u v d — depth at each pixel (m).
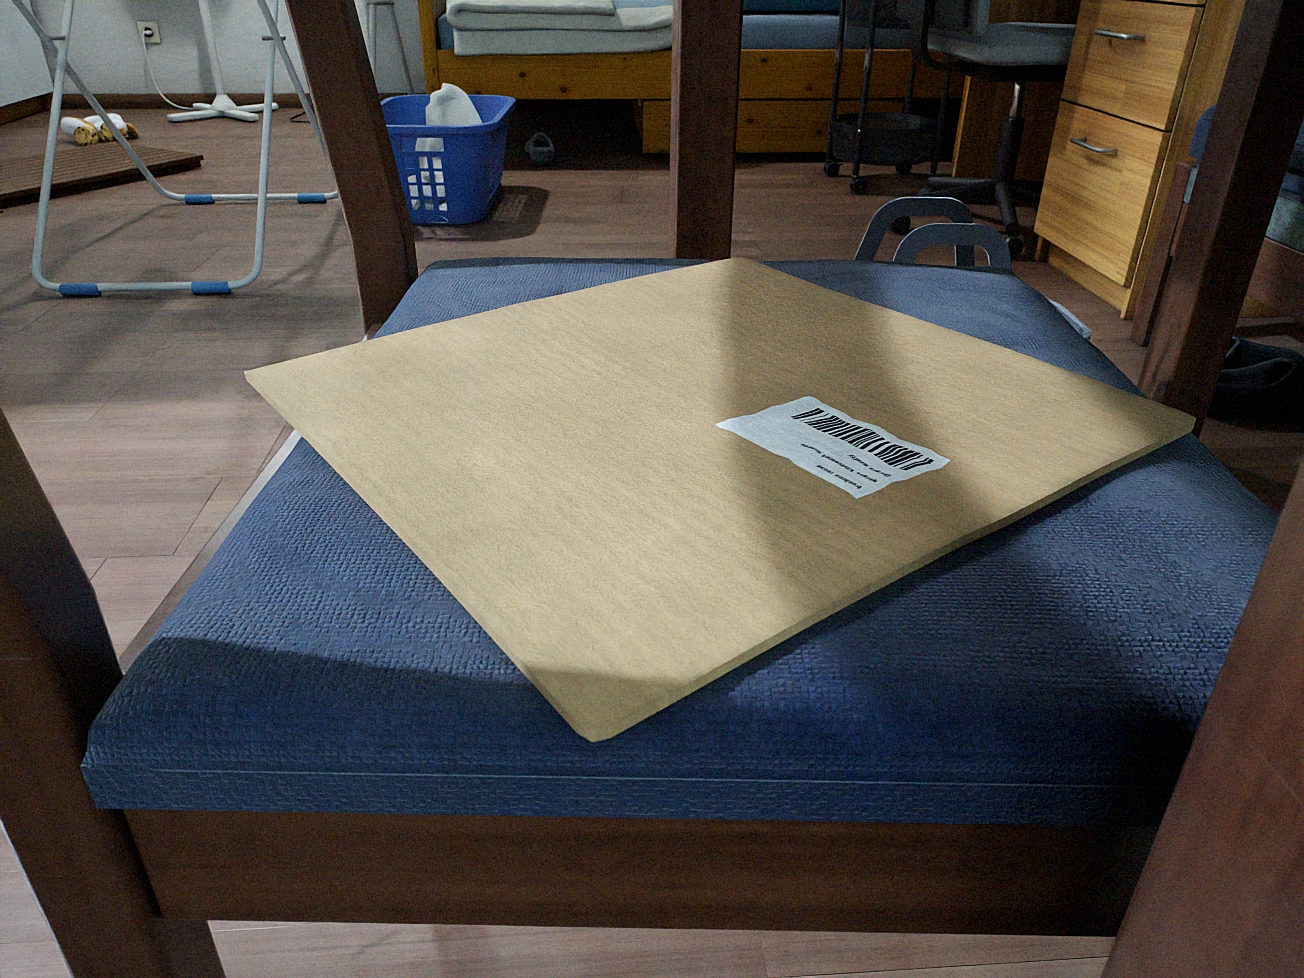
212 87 4.134
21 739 0.255
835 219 2.548
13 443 0.239
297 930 0.705
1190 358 1.264
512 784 0.254
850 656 0.261
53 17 3.962
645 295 0.514
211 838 0.281
